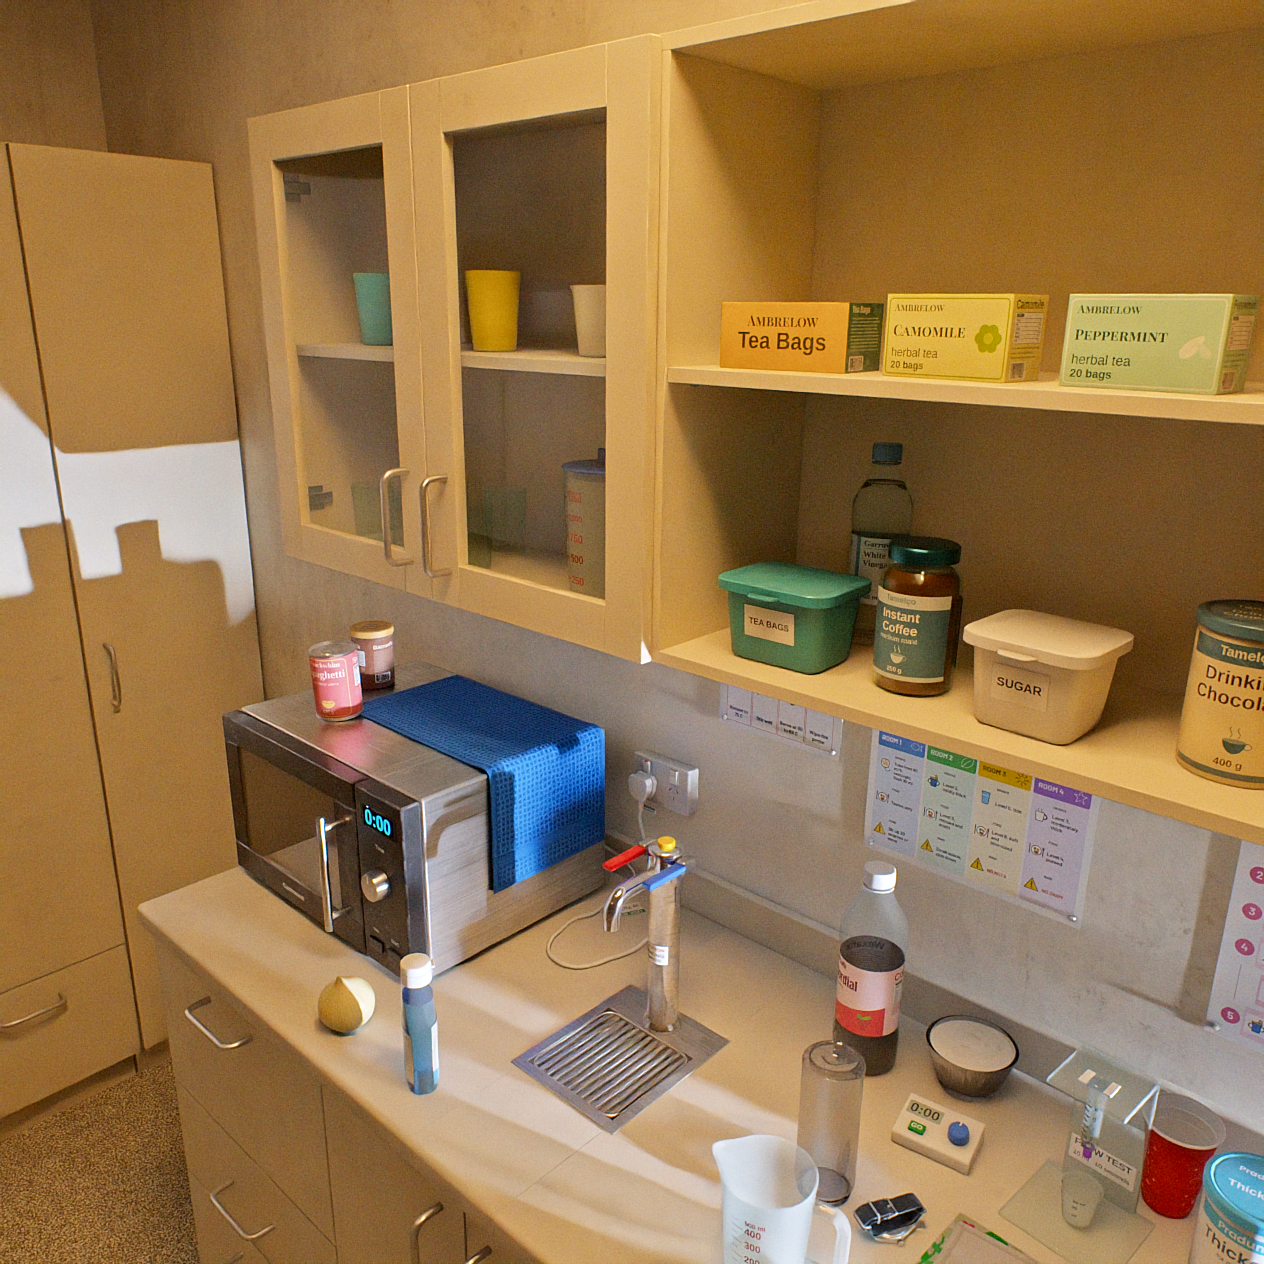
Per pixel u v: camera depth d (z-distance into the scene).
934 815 1.373
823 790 1.490
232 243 2.258
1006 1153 1.214
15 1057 2.327
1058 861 1.269
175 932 1.623
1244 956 1.146
